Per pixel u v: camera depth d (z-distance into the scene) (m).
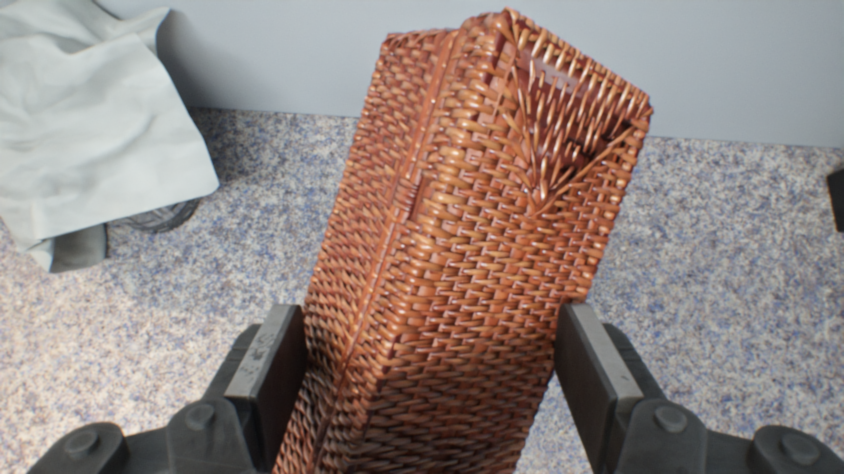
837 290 0.514
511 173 0.107
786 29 0.378
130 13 0.394
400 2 0.369
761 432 0.083
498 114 0.100
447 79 0.104
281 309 0.124
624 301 0.499
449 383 0.118
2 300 0.470
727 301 0.505
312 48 0.427
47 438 0.440
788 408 0.479
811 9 0.357
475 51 0.096
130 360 0.461
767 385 0.484
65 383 0.453
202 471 0.078
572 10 0.369
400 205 0.109
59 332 0.464
